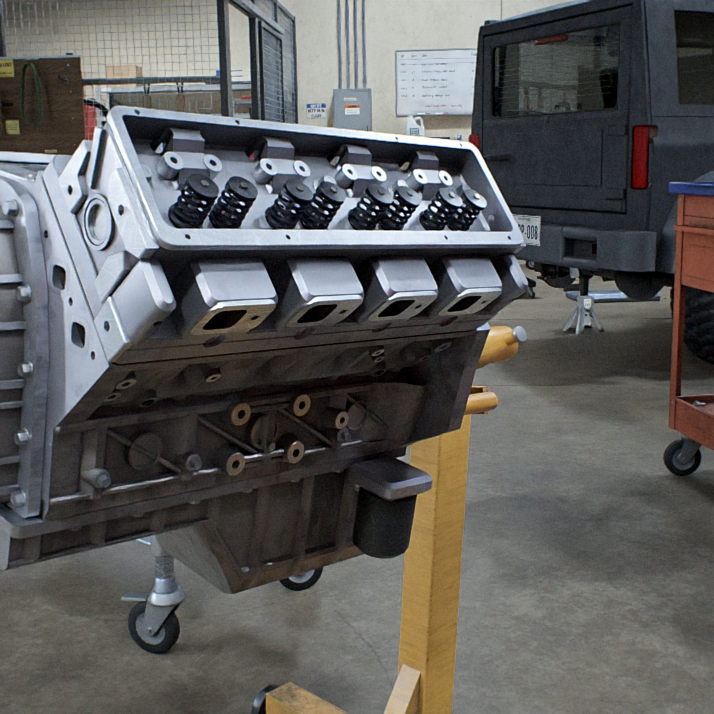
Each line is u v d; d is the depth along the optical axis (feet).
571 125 17.018
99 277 2.951
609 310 23.460
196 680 7.140
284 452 3.942
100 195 2.923
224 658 7.447
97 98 32.039
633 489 11.002
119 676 7.215
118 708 6.794
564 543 9.518
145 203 2.803
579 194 17.005
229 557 4.096
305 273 3.176
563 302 24.850
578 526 9.944
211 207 3.134
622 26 15.634
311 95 33.034
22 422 3.284
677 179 15.662
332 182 3.480
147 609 7.443
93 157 2.928
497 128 19.069
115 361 2.964
